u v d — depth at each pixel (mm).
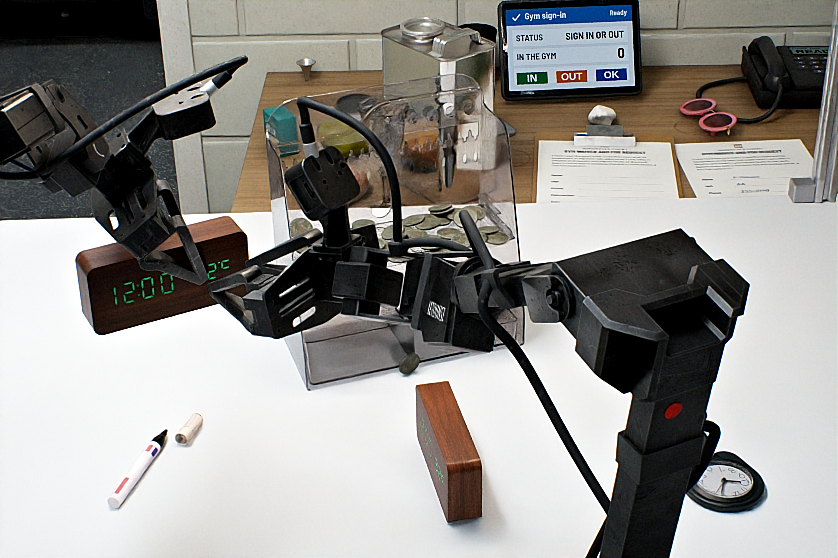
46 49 4877
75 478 1440
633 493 831
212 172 2746
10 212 3802
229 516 1382
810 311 1694
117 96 4496
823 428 1489
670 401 790
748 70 2519
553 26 2452
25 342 1668
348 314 1100
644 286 788
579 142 2309
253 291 1119
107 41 4935
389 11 2580
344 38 2611
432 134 2087
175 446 1484
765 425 1496
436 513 1380
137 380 1593
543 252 1834
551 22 2452
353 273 1098
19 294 1766
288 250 1211
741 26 2592
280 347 1647
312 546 1341
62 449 1483
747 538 1339
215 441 1490
